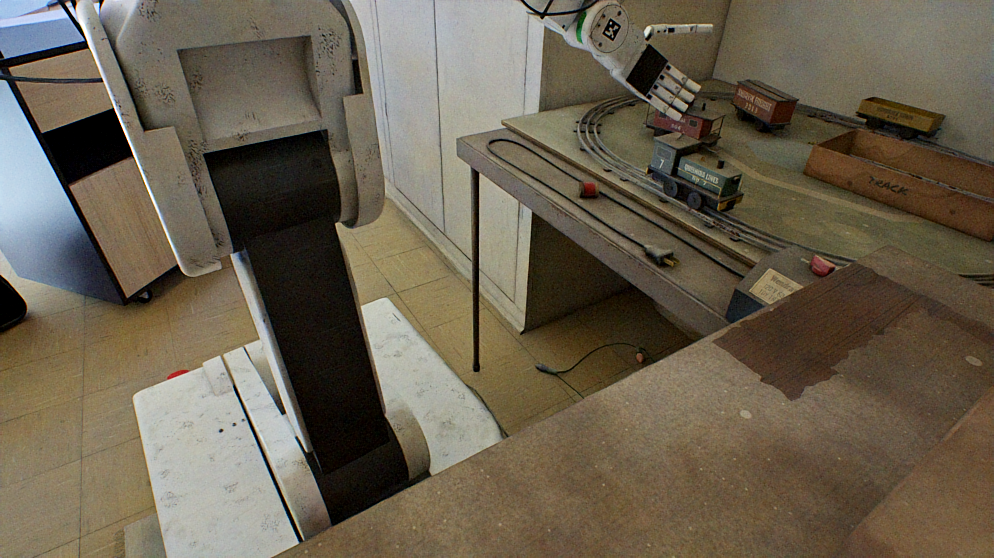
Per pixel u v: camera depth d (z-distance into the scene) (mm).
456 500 251
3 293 1606
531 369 1538
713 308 667
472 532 239
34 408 1389
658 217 854
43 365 1516
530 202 954
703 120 1004
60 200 1436
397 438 735
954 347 346
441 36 1552
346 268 618
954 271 720
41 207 1485
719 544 236
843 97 1243
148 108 430
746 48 1410
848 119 1214
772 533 241
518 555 231
